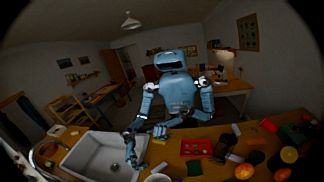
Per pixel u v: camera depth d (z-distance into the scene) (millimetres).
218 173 320
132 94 3623
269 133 411
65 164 455
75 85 1943
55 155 501
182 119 494
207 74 1995
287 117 442
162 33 2959
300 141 205
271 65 799
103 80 2886
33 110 983
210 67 2578
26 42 791
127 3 968
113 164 636
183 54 550
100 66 2812
